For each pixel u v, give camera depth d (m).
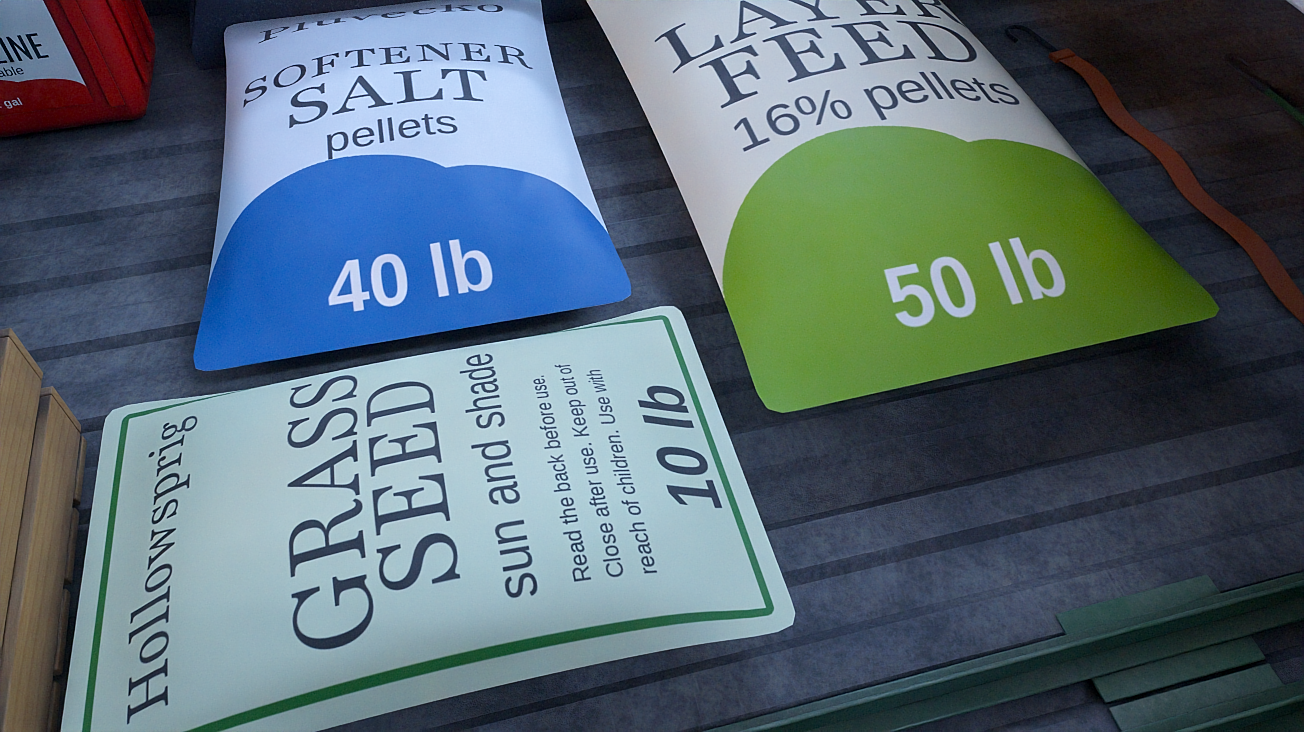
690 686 0.699
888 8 1.035
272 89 1.005
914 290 0.813
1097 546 0.781
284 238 0.871
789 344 0.796
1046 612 0.736
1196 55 1.246
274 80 1.016
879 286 0.812
